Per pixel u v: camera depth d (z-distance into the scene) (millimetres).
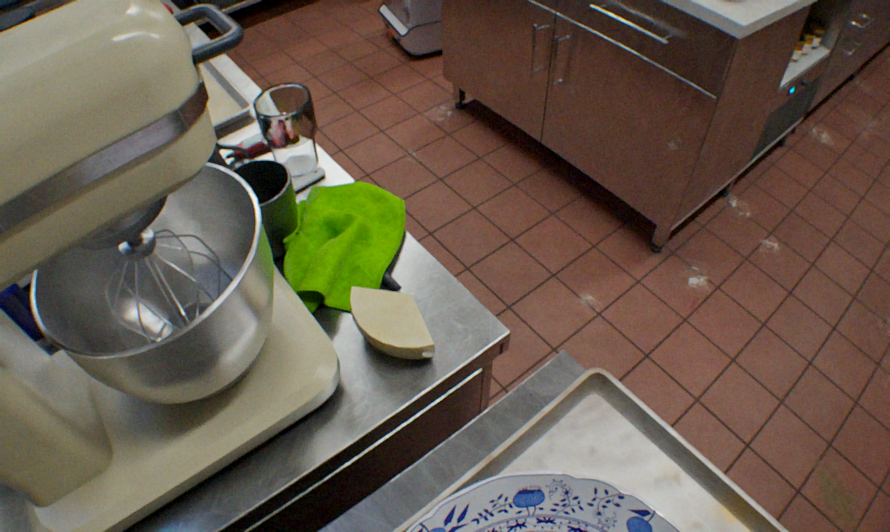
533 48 1718
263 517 509
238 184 473
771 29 1301
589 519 397
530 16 1705
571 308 1721
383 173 2137
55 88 255
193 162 346
